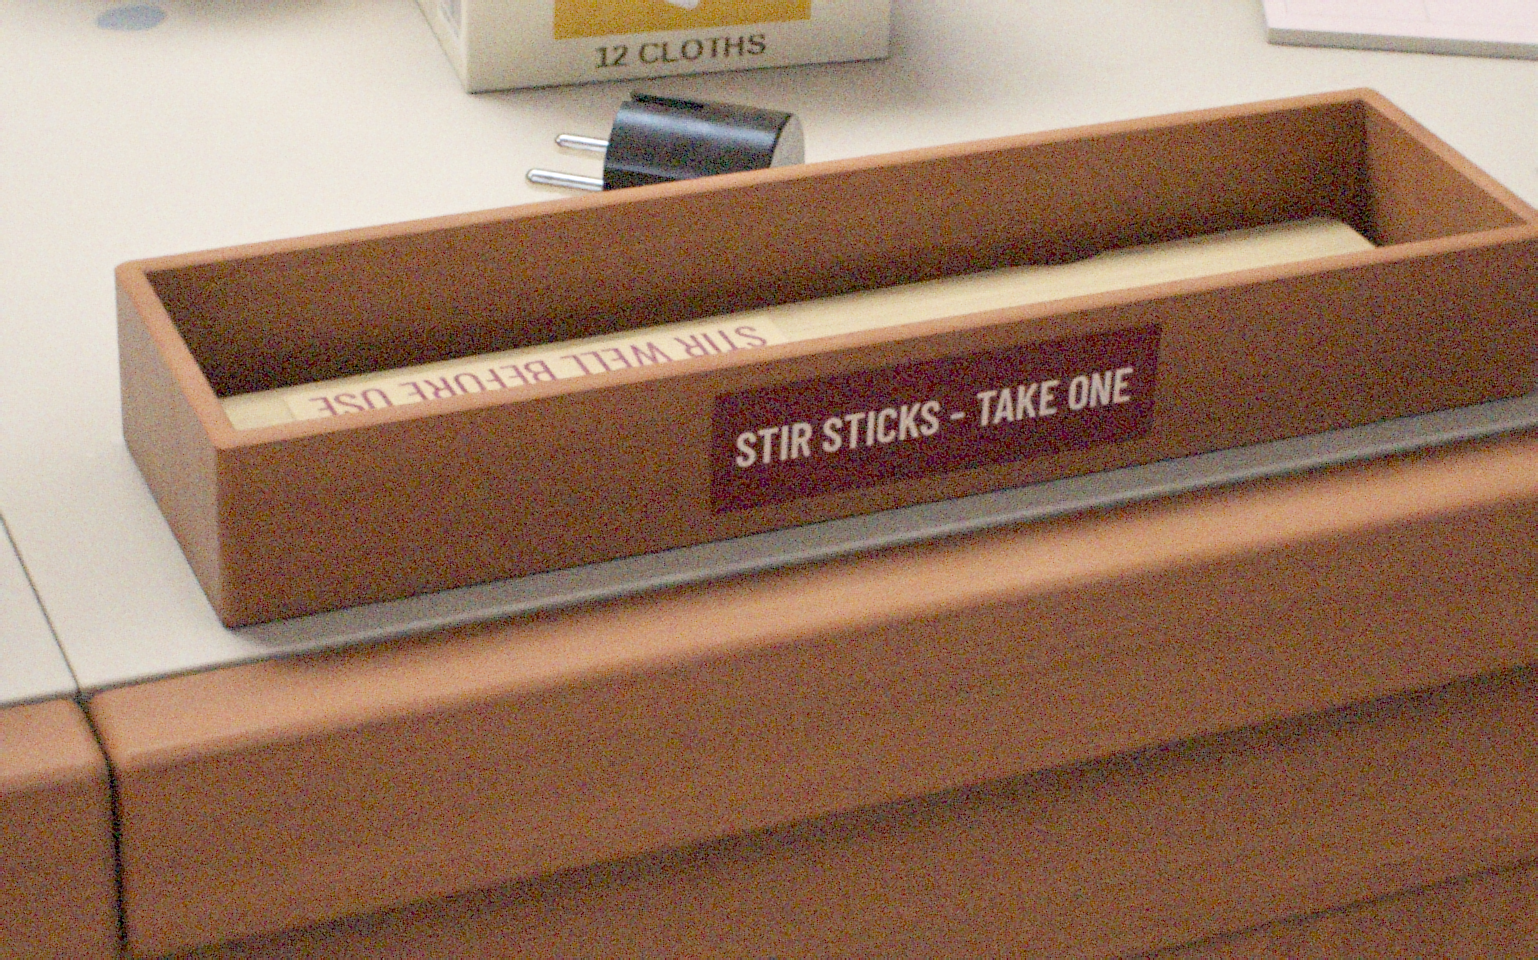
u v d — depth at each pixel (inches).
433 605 30.41
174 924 29.15
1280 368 33.07
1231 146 35.83
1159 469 32.95
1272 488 32.73
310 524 29.73
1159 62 41.23
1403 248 33.12
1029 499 32.38
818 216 34.29
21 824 28.11
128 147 38.11
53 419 32.93
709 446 30.95
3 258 35.73
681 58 40.18
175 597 30.35
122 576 30.61
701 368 30.55
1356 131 36.37
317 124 38.80
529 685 29.50
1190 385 32.74
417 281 32.89
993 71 40.80
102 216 36.64
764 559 31.30
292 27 41.10
